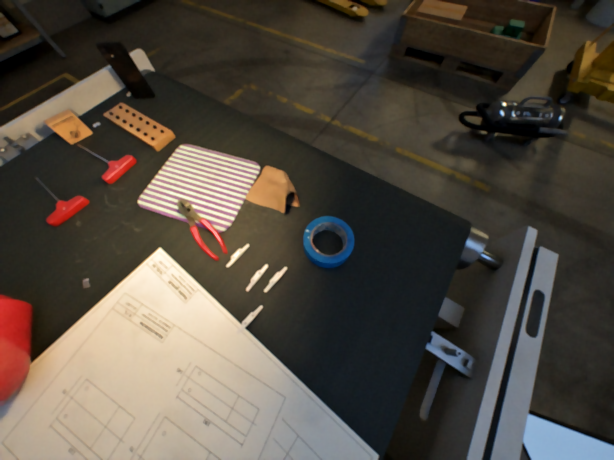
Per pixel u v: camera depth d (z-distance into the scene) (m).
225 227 0.533
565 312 1.217
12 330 0.377
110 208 0.569
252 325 0.442
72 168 0.630
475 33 1.859
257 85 2.149
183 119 0.709
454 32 1.920
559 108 1.544
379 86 2.104
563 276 1.301
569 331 1.176
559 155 1.696
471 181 1.608
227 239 0.524
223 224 0.537
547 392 1.065
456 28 1.895
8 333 0.370
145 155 0.646
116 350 0.427
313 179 0.596
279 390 0.394
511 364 0.493
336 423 0.373
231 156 0.631
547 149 1.724
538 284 0.512
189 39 2.546
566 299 1.246
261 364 0.412
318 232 0.527
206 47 2.465
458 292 0.641
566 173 1.622
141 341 0.433
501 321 0.440
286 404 0.385
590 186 1.568
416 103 1.988
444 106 1.963
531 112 1.554
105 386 0.402
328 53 2.364
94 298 0.471
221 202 0.564
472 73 2.126
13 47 2.204
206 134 0.678
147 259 0.506
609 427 1.006
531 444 0.895
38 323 0.452
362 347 0.421
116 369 0.413
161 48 2.475
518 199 1.534
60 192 0.594
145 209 0.565
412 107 1.966
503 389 0.478
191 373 0.408
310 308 0.454
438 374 0.543
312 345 0.425
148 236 0.532
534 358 0.449
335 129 1.867
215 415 0.381
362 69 2.229
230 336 0.434
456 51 2.009
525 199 1.533
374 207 0.554
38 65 2.377
